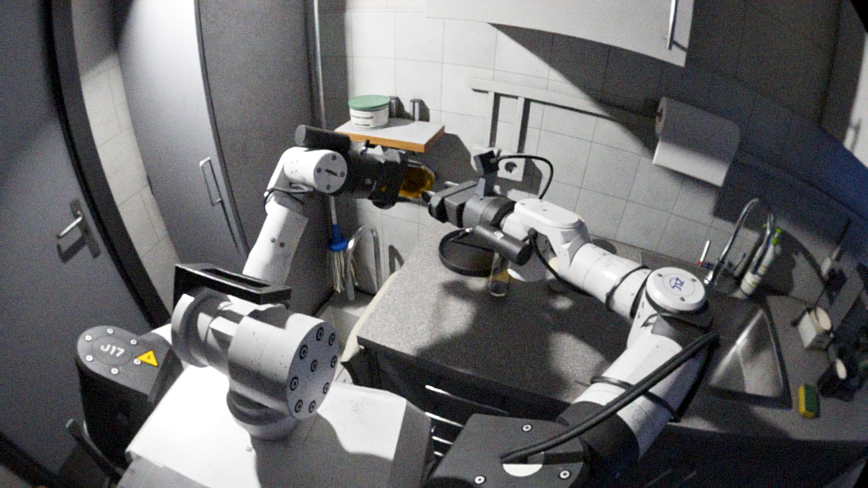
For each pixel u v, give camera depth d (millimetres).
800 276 832
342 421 280
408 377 929
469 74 996
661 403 272
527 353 791
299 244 1428
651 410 269
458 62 986
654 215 1007
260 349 201
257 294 214
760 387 729
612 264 465
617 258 472
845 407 481
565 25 560
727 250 876
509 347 805
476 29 908
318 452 251
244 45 875
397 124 1083
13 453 533
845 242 662
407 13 945
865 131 352
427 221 1365
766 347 771
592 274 479
